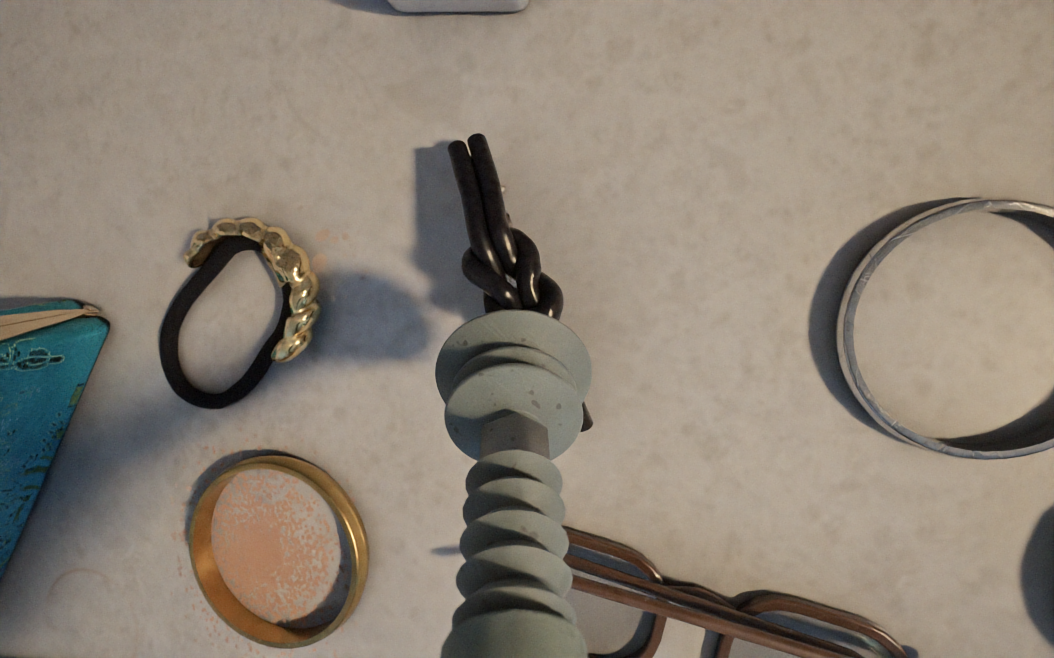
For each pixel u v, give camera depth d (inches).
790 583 6.09
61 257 7.86
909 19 5.41
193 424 7.61
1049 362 5.40
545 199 6.32
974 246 5.45
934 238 5.52
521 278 5.45
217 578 7.61
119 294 7.70
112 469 7.97
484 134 6.41
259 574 7.58
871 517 5.85
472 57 6.37
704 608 5.92
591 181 6.19
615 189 6.14
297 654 7.55
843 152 5.63
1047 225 5.28
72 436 8.08
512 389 3.68
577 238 6.28
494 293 5.39
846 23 5.53
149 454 7.81
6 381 6.64
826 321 5.79
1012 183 5.34
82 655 8.38
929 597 5.80
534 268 5.45
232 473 7.12
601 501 6.47
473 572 2.73
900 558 5.83
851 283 5.52
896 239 5.34
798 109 5.69
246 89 7.02
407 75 6.55
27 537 8.43
